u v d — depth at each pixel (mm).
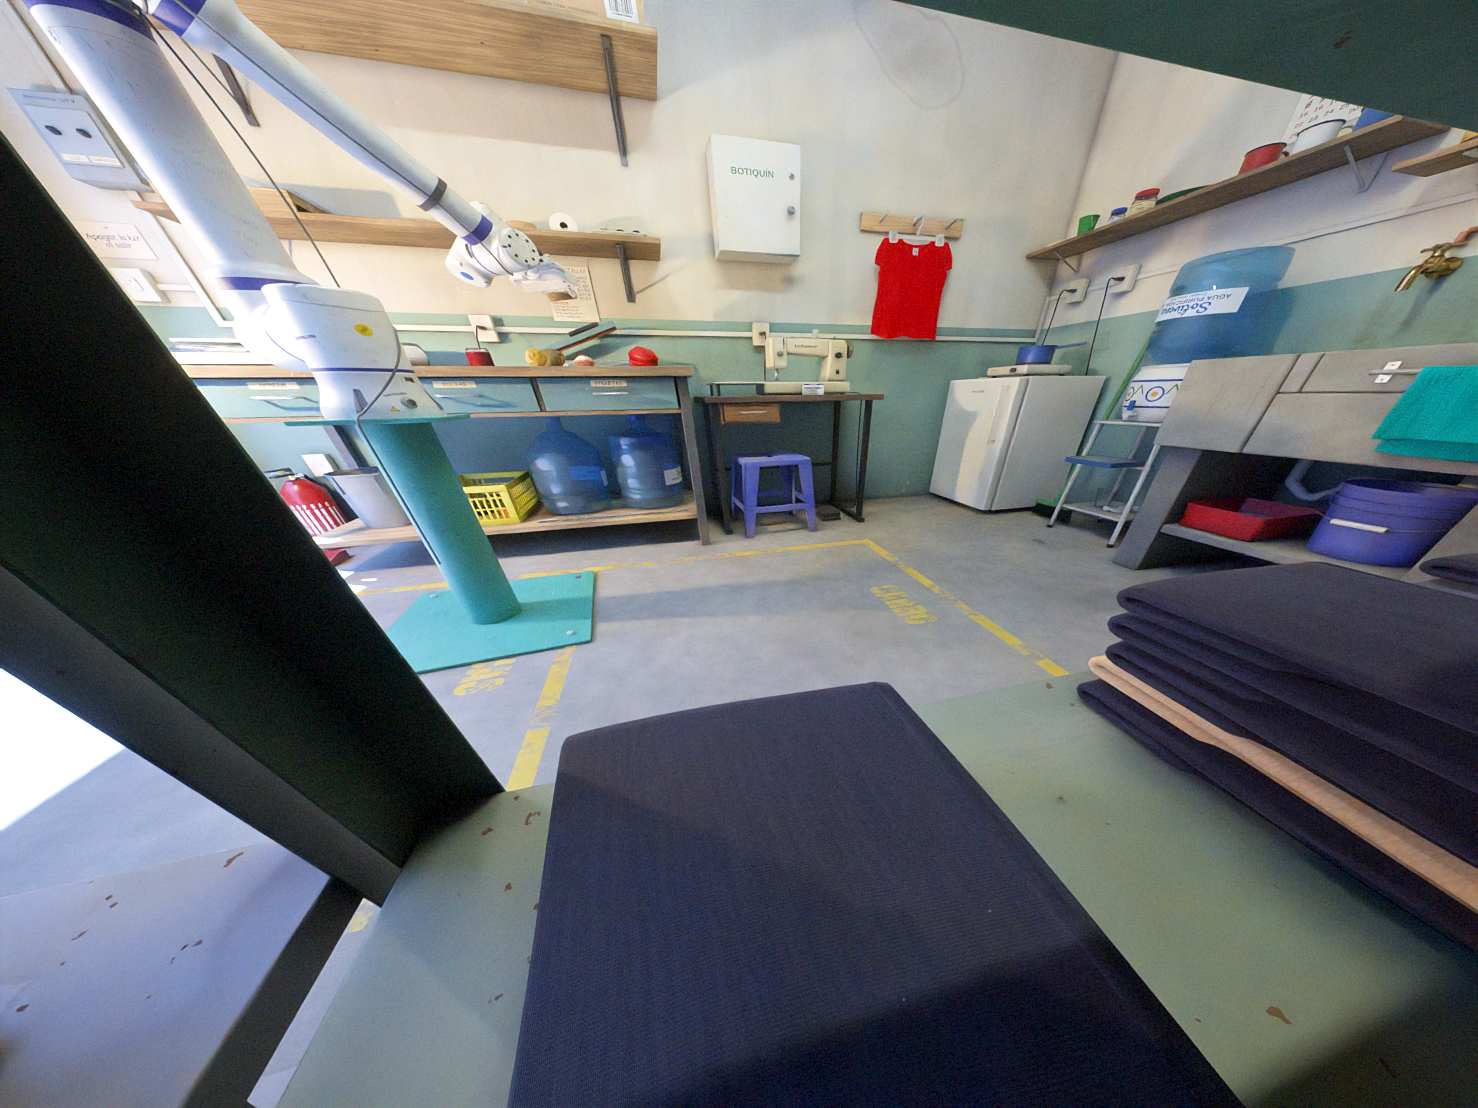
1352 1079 125
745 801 147
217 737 146
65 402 103
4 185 85
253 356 1158
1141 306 1741
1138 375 1523
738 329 1849
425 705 179
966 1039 93
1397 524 976
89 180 1180
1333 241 1240
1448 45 116
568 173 1456
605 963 107
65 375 101
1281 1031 134
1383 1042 132
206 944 159
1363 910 165
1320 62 121
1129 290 1761
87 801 674
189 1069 130
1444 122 150
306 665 156
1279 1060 128
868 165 1653
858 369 2078
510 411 1334
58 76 1112
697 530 1980
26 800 677
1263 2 102
